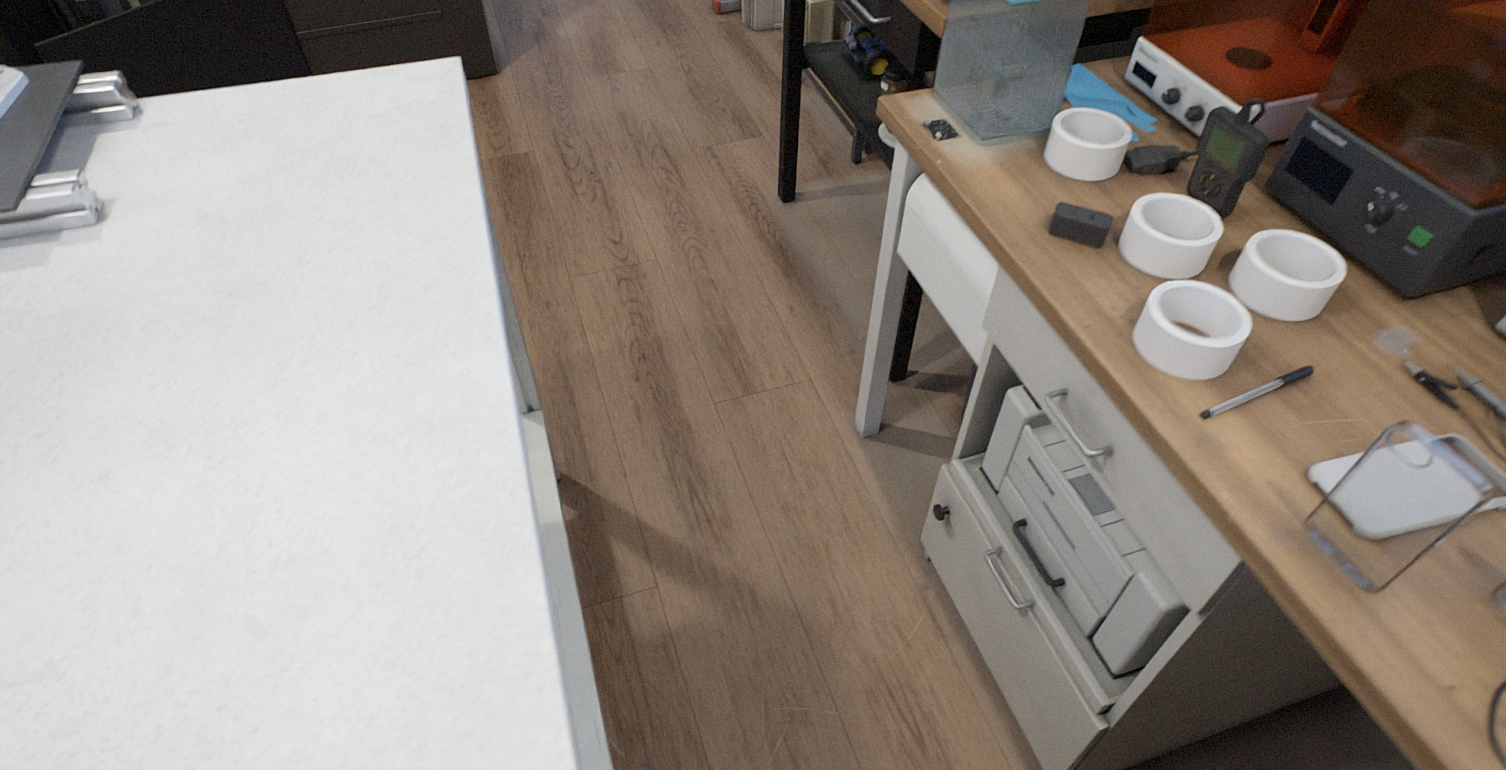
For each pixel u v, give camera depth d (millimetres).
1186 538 845
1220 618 889
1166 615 974
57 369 704
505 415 674
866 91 1902
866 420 1733
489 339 732
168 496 618
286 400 682
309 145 938
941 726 1368
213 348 722
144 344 724
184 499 617
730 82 2789
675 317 2018
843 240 2224
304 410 675
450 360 715
